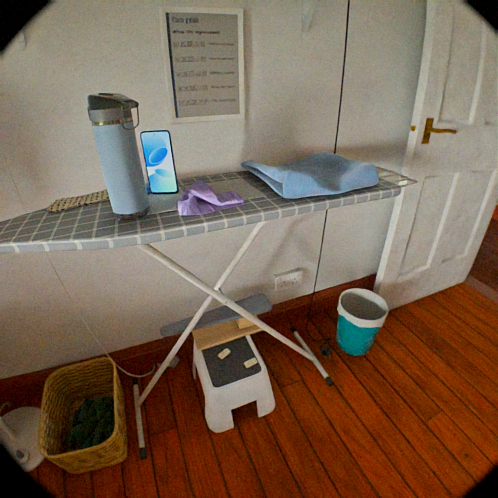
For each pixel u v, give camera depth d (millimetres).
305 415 1083
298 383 1210
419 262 1495
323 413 1088
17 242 532
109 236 545
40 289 930
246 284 1301
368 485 846
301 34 876
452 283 1739
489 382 1144
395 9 947
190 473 896
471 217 1494
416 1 957
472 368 1220
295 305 1485
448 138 1123
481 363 1240
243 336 1165
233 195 710
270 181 756
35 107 691
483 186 1404
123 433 931
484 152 1256
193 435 1015
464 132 1142
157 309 1171
